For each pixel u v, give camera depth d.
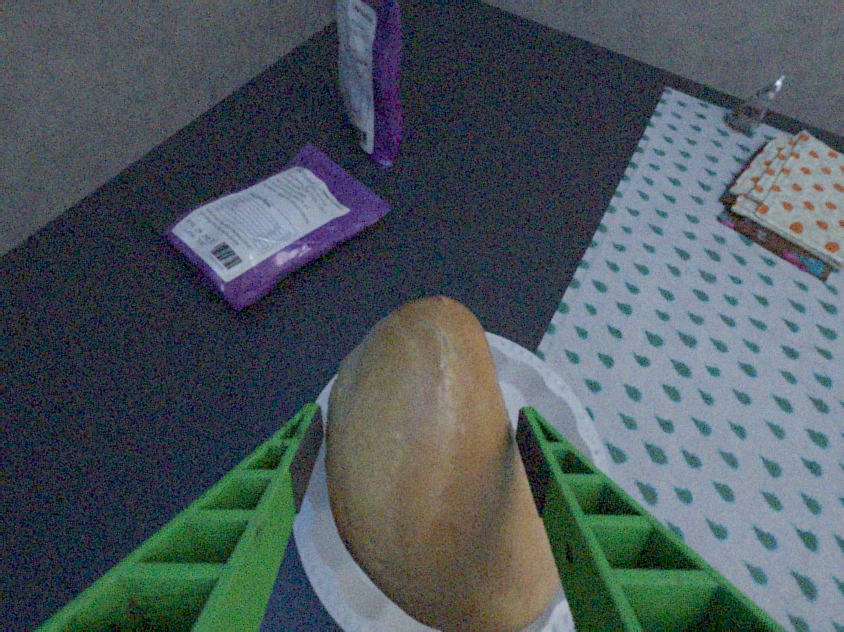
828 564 0.364
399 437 0.117
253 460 0.109
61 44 0.602
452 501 0.119
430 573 0.123
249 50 0.887
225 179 0.532
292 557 0.340
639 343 0.458
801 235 0.521
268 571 0.094
